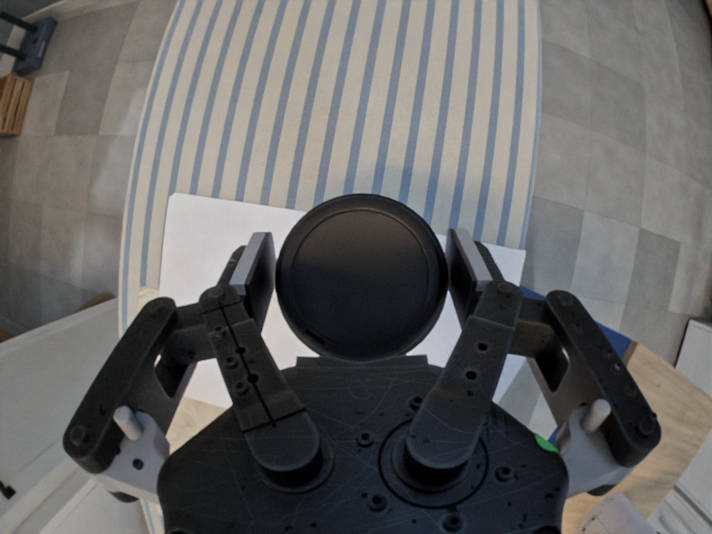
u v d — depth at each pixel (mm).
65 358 569
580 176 1116
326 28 279
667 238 1127
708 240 1118
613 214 1126
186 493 53
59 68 1101
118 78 1109
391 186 294
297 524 50
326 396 75
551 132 1102
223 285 108
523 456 59
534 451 59
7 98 963
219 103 289
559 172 1117
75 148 1143
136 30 1085
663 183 1102
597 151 1102
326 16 278
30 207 1175
